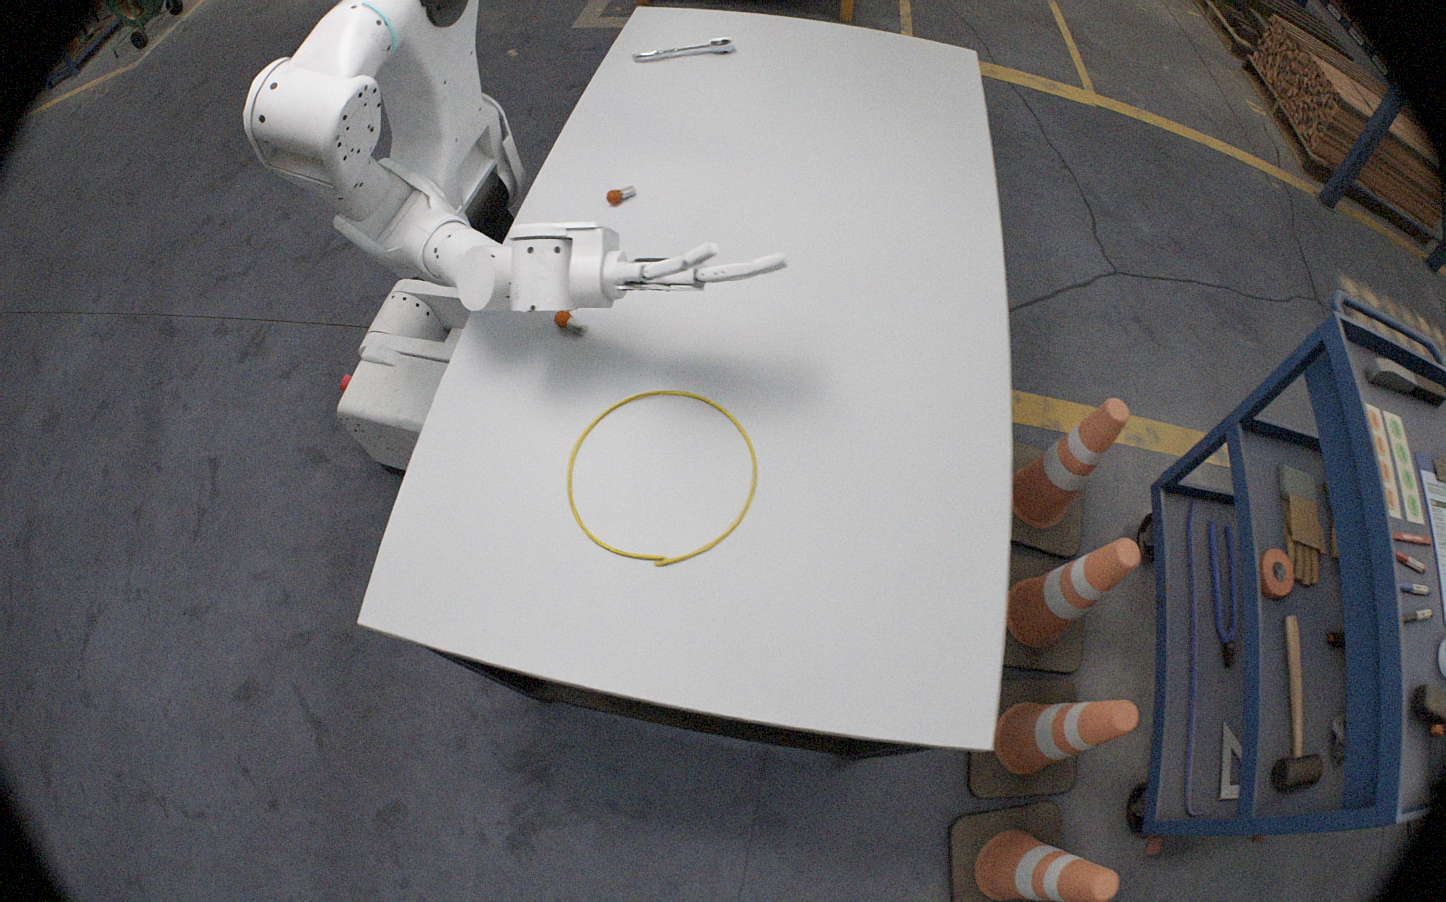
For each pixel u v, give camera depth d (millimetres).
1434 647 605
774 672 707
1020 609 1442
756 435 818
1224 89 2592
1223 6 2801
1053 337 1843
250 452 1712
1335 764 859
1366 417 718
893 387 844
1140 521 1610
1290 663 936
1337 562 1029
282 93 550
